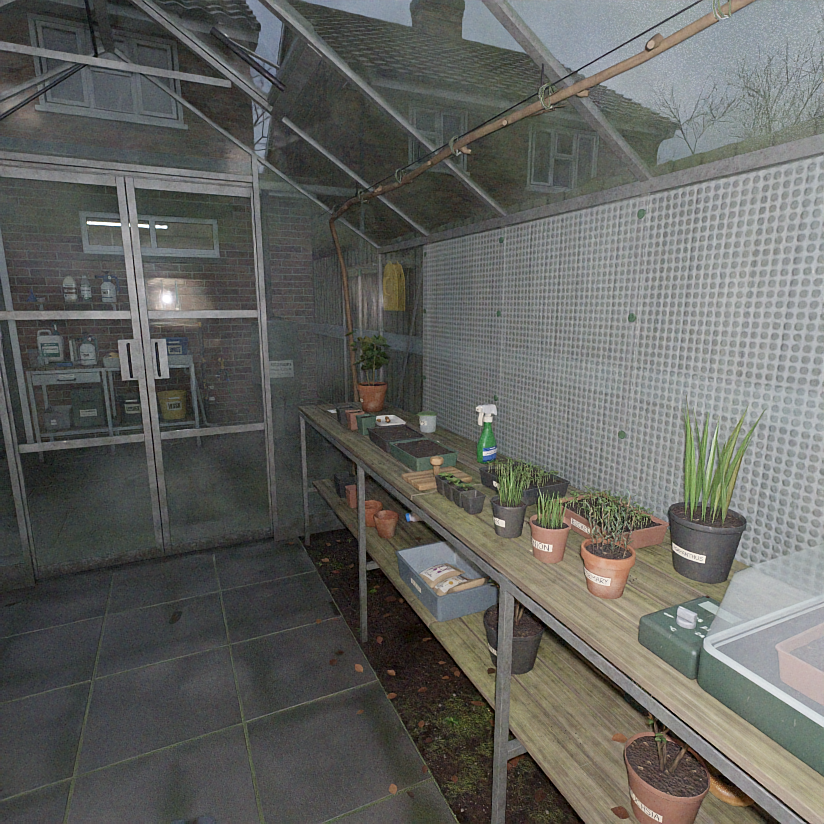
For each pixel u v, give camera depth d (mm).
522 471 1569
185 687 1900
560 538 1135
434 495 1557
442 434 2275
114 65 1843
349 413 2334
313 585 2575
